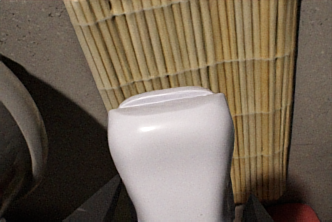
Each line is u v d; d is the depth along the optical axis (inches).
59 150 13.73
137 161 5.64
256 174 15.57
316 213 19.52
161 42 10.80
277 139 14.26
